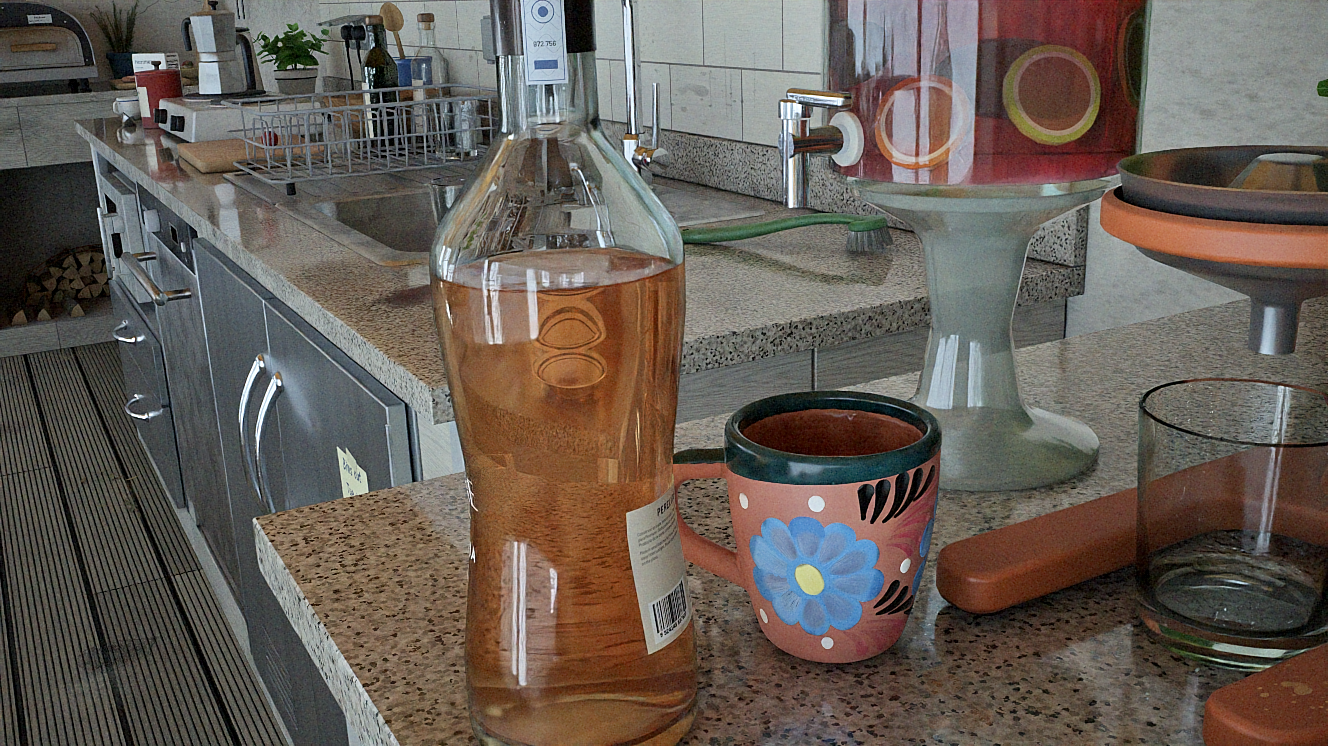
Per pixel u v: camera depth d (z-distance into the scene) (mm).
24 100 4312
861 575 460
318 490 1414
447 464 1046
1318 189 439
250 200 1881
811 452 524
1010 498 636
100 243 5082
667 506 421
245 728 2146
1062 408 764
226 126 2595
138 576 2734
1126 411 754
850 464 444
